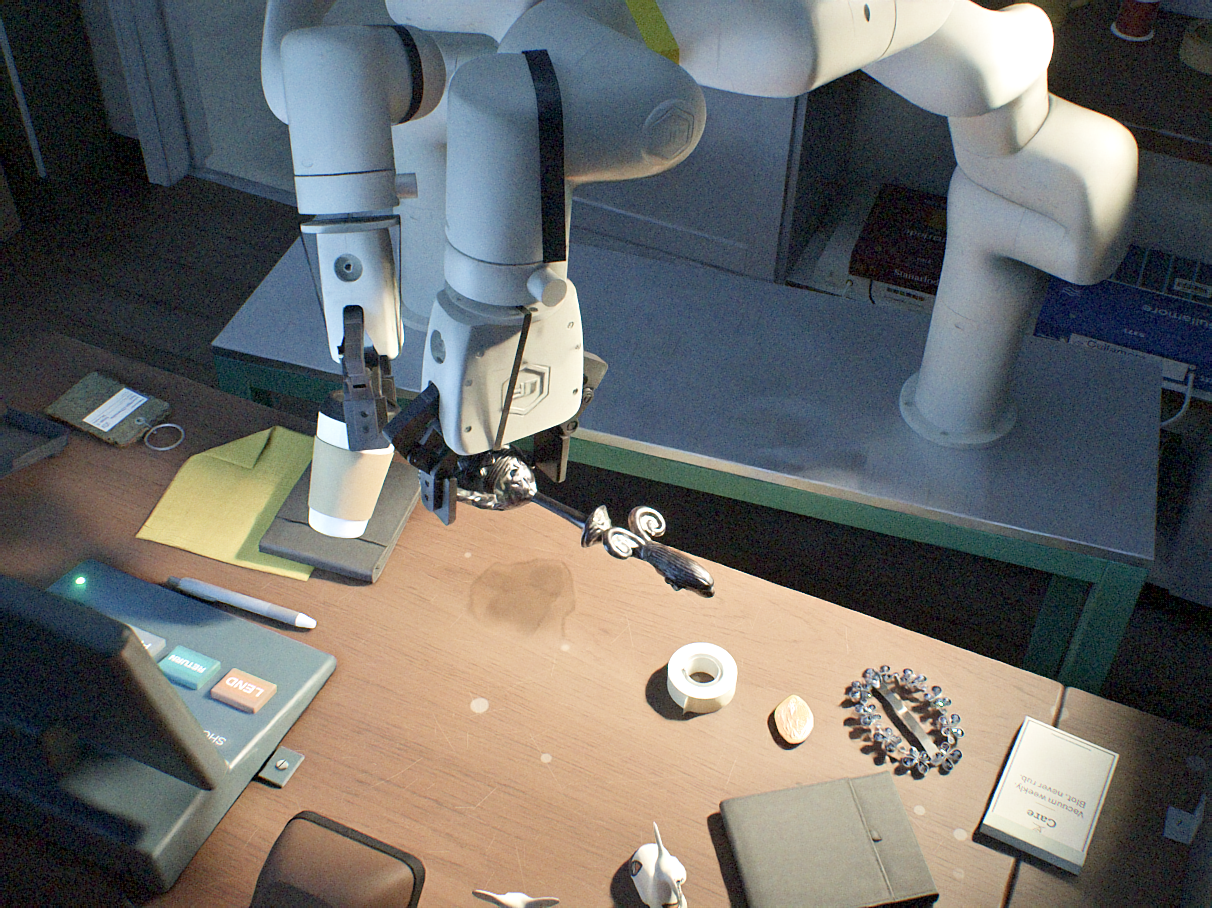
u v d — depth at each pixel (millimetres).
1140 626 2428
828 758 1115
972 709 1154
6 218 3092
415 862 812
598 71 831
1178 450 2466
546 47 864
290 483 1311
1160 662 2373
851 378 1587
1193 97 1925
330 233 1057
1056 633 1900
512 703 1143
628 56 840
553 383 931
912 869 1032
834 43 929
